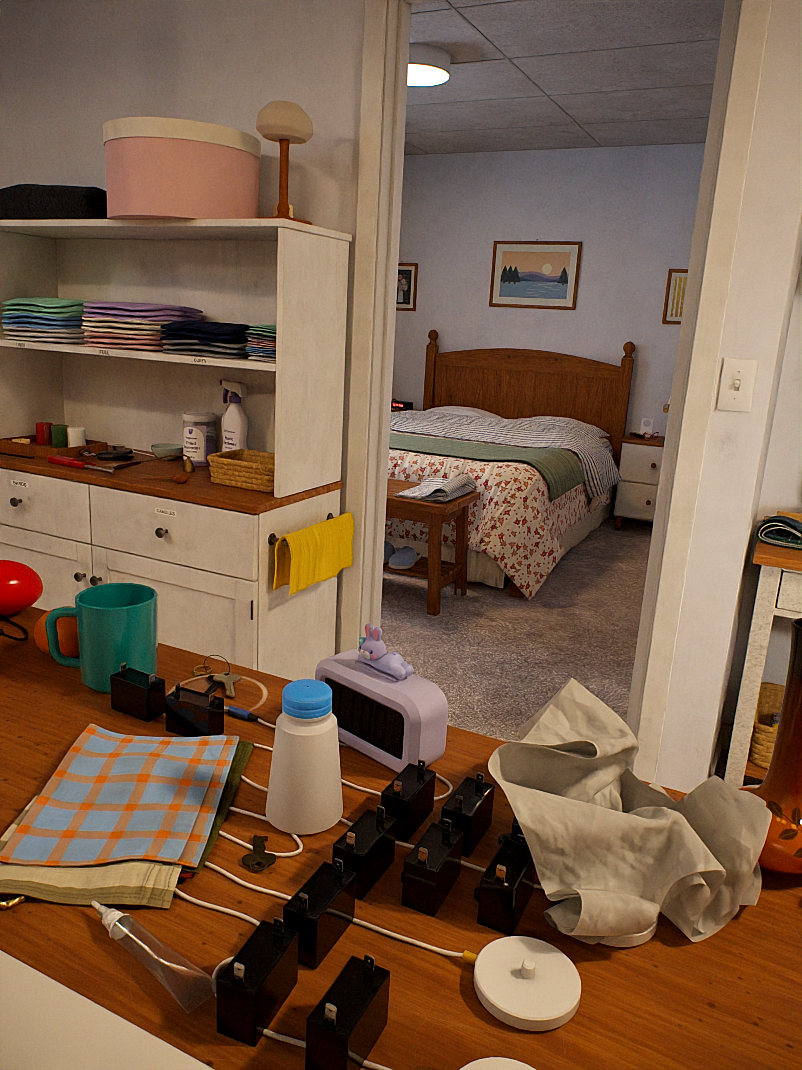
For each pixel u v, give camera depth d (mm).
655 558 2061
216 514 1985
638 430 5417
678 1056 446
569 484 4129
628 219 5177
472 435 4796
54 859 563
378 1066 427
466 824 597
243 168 1993
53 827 597
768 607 1928
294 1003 467
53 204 2167
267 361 2024
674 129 4627
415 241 5852
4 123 2591
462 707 2699
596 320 5394
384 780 698
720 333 1763
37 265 2521
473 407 5846
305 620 2225
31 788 658
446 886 556
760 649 1955
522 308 5601
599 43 3315
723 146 1688
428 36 3344
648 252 5164
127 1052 410
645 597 2093
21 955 490
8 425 2520
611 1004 478
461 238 5695
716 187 1709
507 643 3265
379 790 683
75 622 887
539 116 4508
